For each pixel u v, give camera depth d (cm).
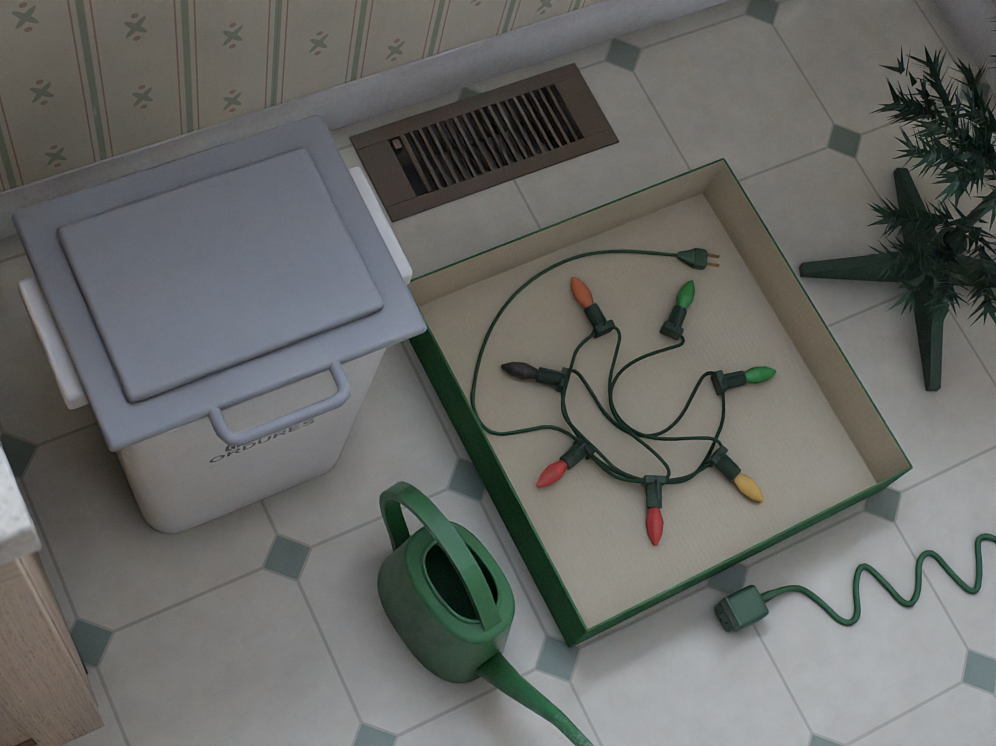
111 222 123.2
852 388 173.3
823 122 196.1
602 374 175.2
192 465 135.2
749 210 178.9
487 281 177.1
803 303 175.9
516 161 184.8
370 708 155.3
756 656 165.5
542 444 170.3
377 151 181.3
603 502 168.9
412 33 170.8
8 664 101.1
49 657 104.8
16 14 134.4
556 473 166.9
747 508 172.0
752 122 193.9
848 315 185.1
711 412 175.9
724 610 163.6
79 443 160.4
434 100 186.0
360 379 134.6
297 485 163.2
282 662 155.4
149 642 153.7
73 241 121.9
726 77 195.9
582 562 165.6
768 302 183.3
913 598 171.1
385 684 156.5
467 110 186.0
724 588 167.9
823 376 178.2
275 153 129.7
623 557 166.8
